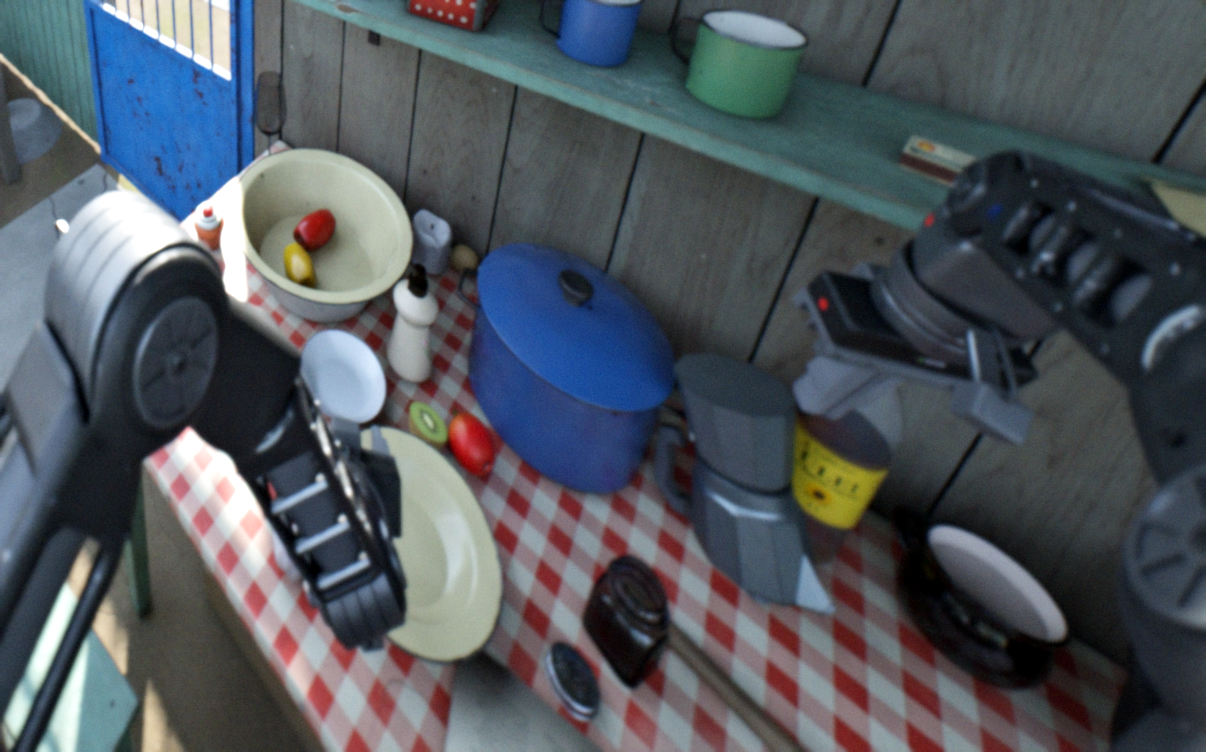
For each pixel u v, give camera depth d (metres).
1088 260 0.303
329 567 0.404
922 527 0.615
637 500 0.725
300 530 0.394
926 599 0.581
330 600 0.402
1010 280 0.377
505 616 0.643
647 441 0.711
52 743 0.808
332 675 0.615
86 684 0.856
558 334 0.733
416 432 0.782
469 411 0.834
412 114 1.100
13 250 2.236
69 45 2.713
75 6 2.551
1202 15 0.463
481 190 1.022
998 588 0.584
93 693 0.848
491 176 0.999
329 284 1.039
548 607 0.646
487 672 0.604
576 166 0.881
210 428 0.301
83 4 2.409
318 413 0.397
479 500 0.739
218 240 1.124
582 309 0.754
